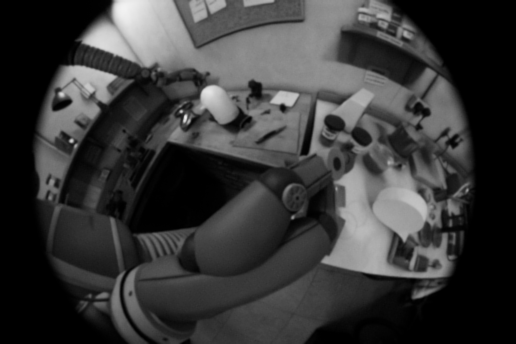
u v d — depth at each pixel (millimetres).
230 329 581
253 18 185
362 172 249
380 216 175
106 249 139
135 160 433
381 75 169
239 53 355
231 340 493
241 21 202
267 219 54
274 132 337
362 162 260
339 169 77
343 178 259
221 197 1301
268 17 172
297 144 312
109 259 129
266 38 261
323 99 405
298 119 356
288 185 61
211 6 136
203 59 413
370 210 203
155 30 199
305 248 52
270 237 51
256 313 664
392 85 165
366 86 248
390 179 210
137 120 639
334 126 232
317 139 329
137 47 273
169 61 429
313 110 507
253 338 496
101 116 314
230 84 551
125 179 541
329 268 735
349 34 124
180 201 1410
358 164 261
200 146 404
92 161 366
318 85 372
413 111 158
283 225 57
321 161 77
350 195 236
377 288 435
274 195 59
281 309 647
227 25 223
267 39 264
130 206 410
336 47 191
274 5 123
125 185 508
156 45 298
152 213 853
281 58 328
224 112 342
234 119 380
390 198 130
